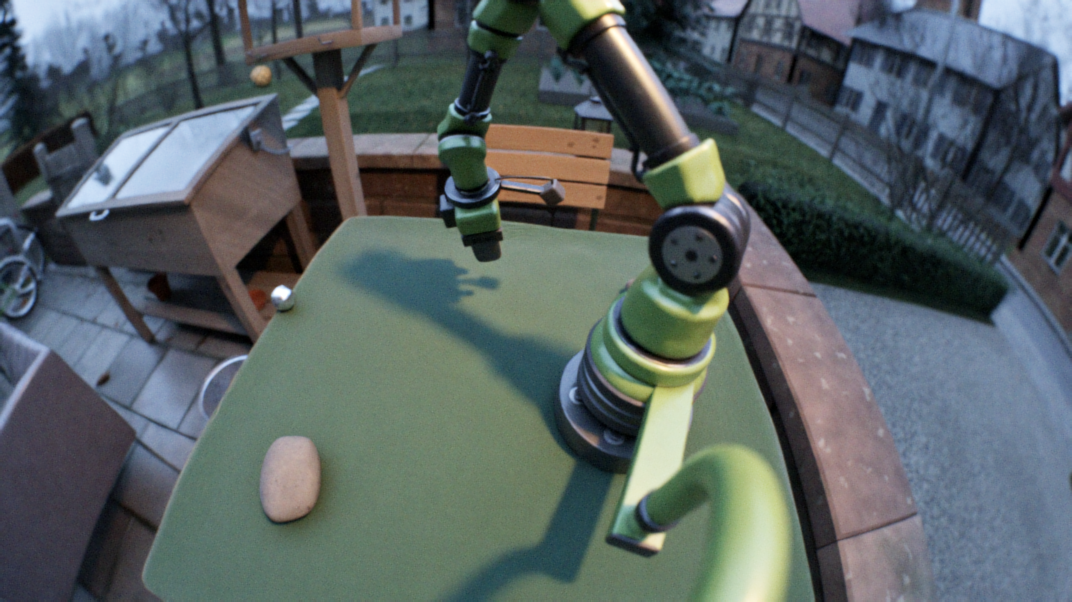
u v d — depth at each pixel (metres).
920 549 0.270
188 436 1.078
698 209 0.232
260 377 0.471
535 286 0.647
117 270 1.807
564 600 0.300
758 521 0.081
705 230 0.234
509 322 0.581
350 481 0.381
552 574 0.320
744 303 0.714
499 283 0.649
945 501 0.826
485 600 0.299
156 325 1.464
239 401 0.436
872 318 1.777
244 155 0.930
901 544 0.289
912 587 0.232
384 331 0.555
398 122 3.917
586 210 1.306
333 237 0.727
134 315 1.271
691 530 0.349
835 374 0.540
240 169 0.928
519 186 0.432
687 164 0.224
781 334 0.615
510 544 0.343
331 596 0.283
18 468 0.309
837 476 0.395
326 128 0.871
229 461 0.373
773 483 0.097
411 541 0.339
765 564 0.068
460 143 0.354
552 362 0.526
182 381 1.246
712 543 0.086
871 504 0.350
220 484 0.348
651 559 0.328
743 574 0.068
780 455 0.406
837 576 0.300
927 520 0.798
